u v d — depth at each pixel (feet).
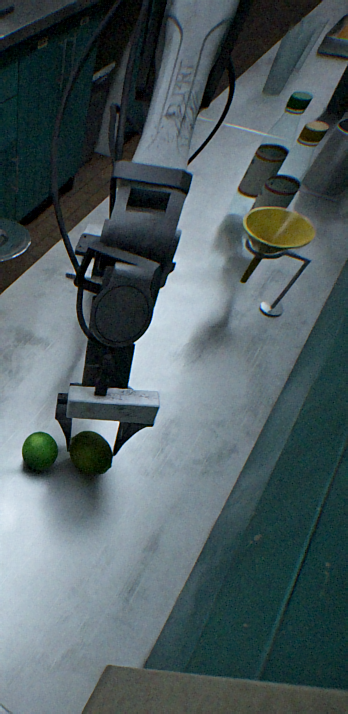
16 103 5.796
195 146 3.301
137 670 1.075
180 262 2.545
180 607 1.413
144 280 1.029
